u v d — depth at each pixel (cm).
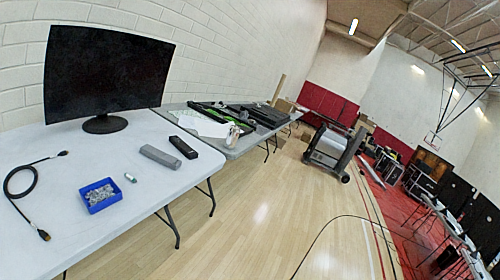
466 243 76.9
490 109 530.3
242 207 156.5
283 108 274.5
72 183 31.9
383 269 121.2
